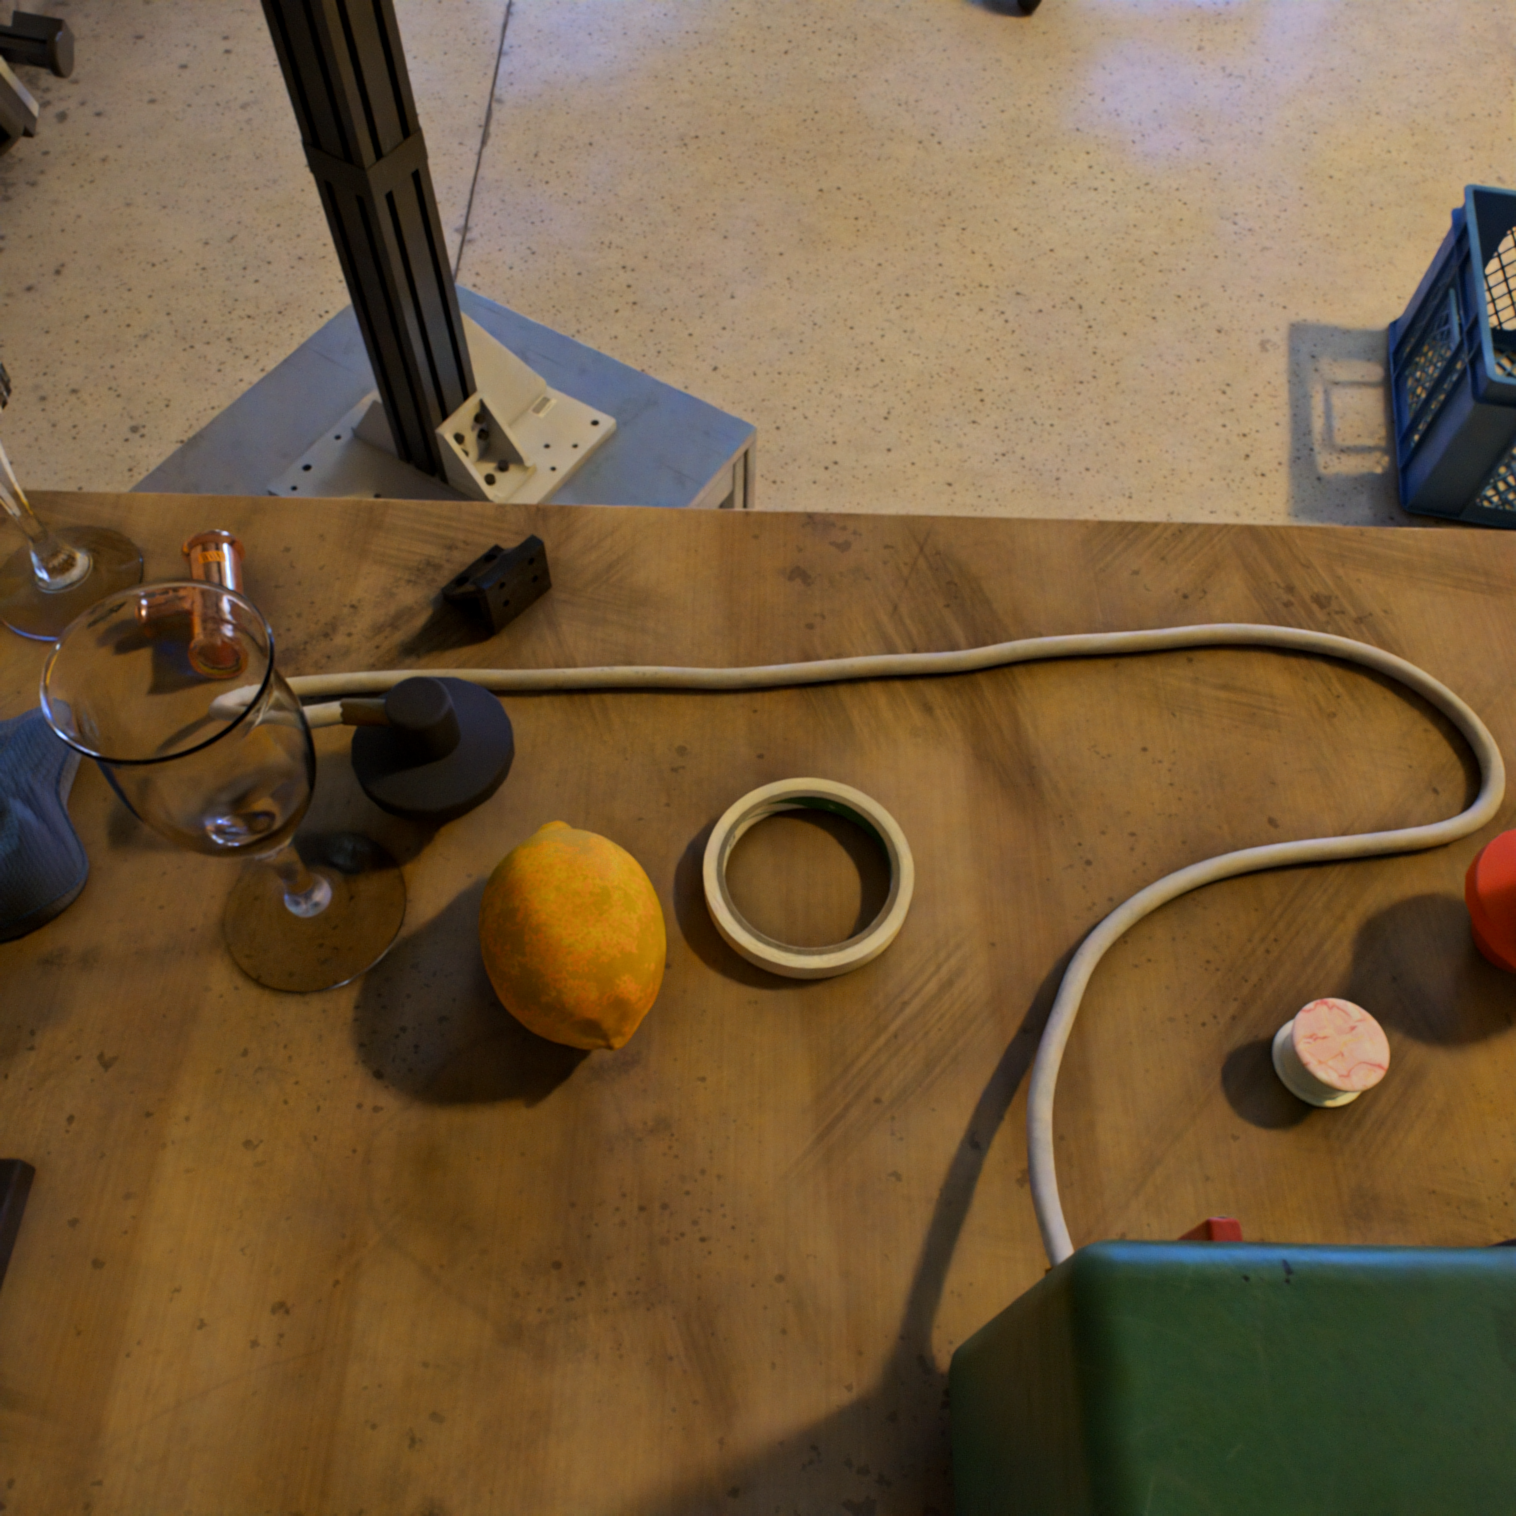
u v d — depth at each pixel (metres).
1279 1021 0.570
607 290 2.063
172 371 1.948
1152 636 0.662
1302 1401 0.293
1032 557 0.698
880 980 0.574
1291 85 2.390
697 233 2.138
